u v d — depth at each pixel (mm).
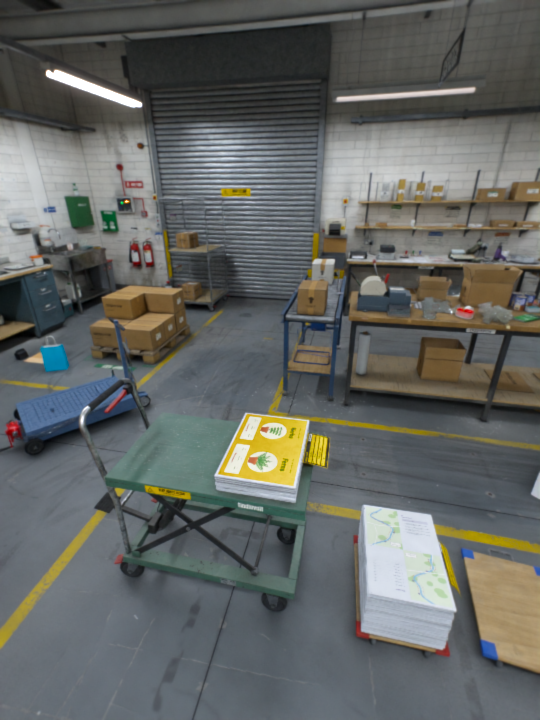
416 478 2557
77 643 1666
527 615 1649
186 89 5590
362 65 5015
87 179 6467
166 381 3842
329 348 3873
